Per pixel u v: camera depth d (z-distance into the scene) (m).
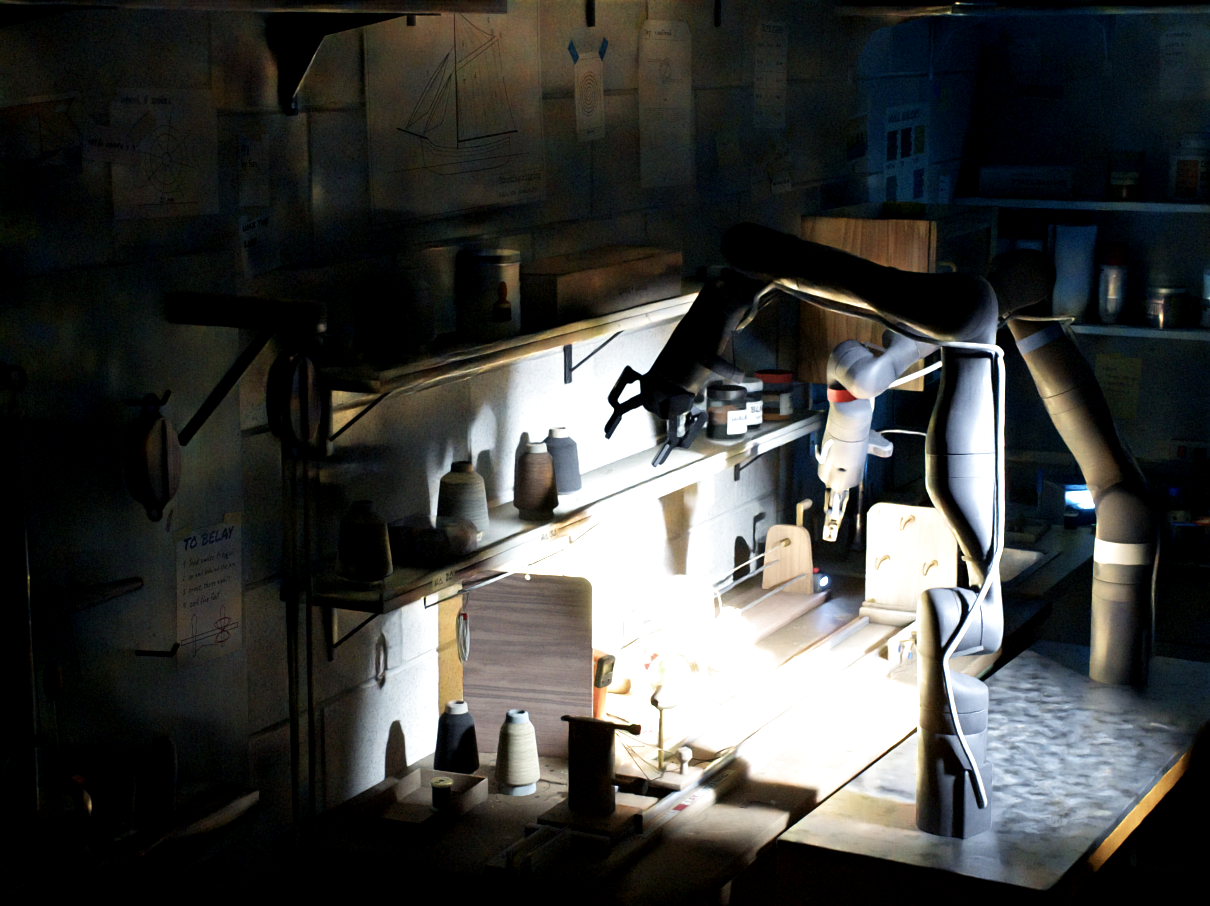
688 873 2.888
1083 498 4.977
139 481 2.598
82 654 2.576
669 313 3.601
